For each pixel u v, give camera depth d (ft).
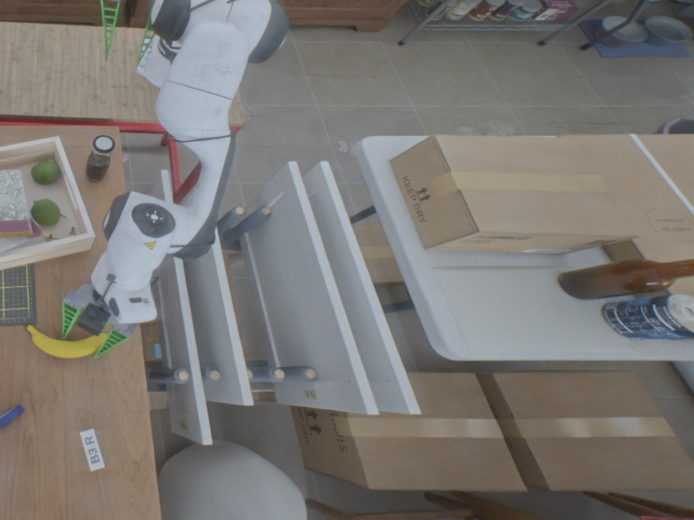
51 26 4.561
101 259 2.458
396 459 4.067
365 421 4.195
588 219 3.190
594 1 8.685
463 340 3.207
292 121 7.053
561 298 3.389
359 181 6.587
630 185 3.642
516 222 3.153
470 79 7.633
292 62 7.647
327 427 4.476
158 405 3.971
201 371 3.339
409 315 5.688
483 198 3.232
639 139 3.863
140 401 2.860
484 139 3.481
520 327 3.271
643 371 5.517
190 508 3.869
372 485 3.966
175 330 3.717
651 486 4.090
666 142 3.859
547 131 7.176
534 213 3.193
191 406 3.266
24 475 2.648
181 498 4.014
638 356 3.221
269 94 7.292
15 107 4.059
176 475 4.249
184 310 3.461
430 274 3.428
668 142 3.860
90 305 2.486
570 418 4.304
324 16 7.678
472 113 7.286
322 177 3.468
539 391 4.402
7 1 7.194
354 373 2.778
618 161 3.746
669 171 3.722
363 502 4.740
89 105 4.109
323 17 7.698
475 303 3.338
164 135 6.524
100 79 4.261
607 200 3.269
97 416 2.809
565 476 4.084
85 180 3.599
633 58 8.008
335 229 3.327
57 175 3.397
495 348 3.192
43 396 2.847
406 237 3.565
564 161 3.415
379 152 3.939
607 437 4.248
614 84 7.704
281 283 3.753
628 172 3.699
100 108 4.099
